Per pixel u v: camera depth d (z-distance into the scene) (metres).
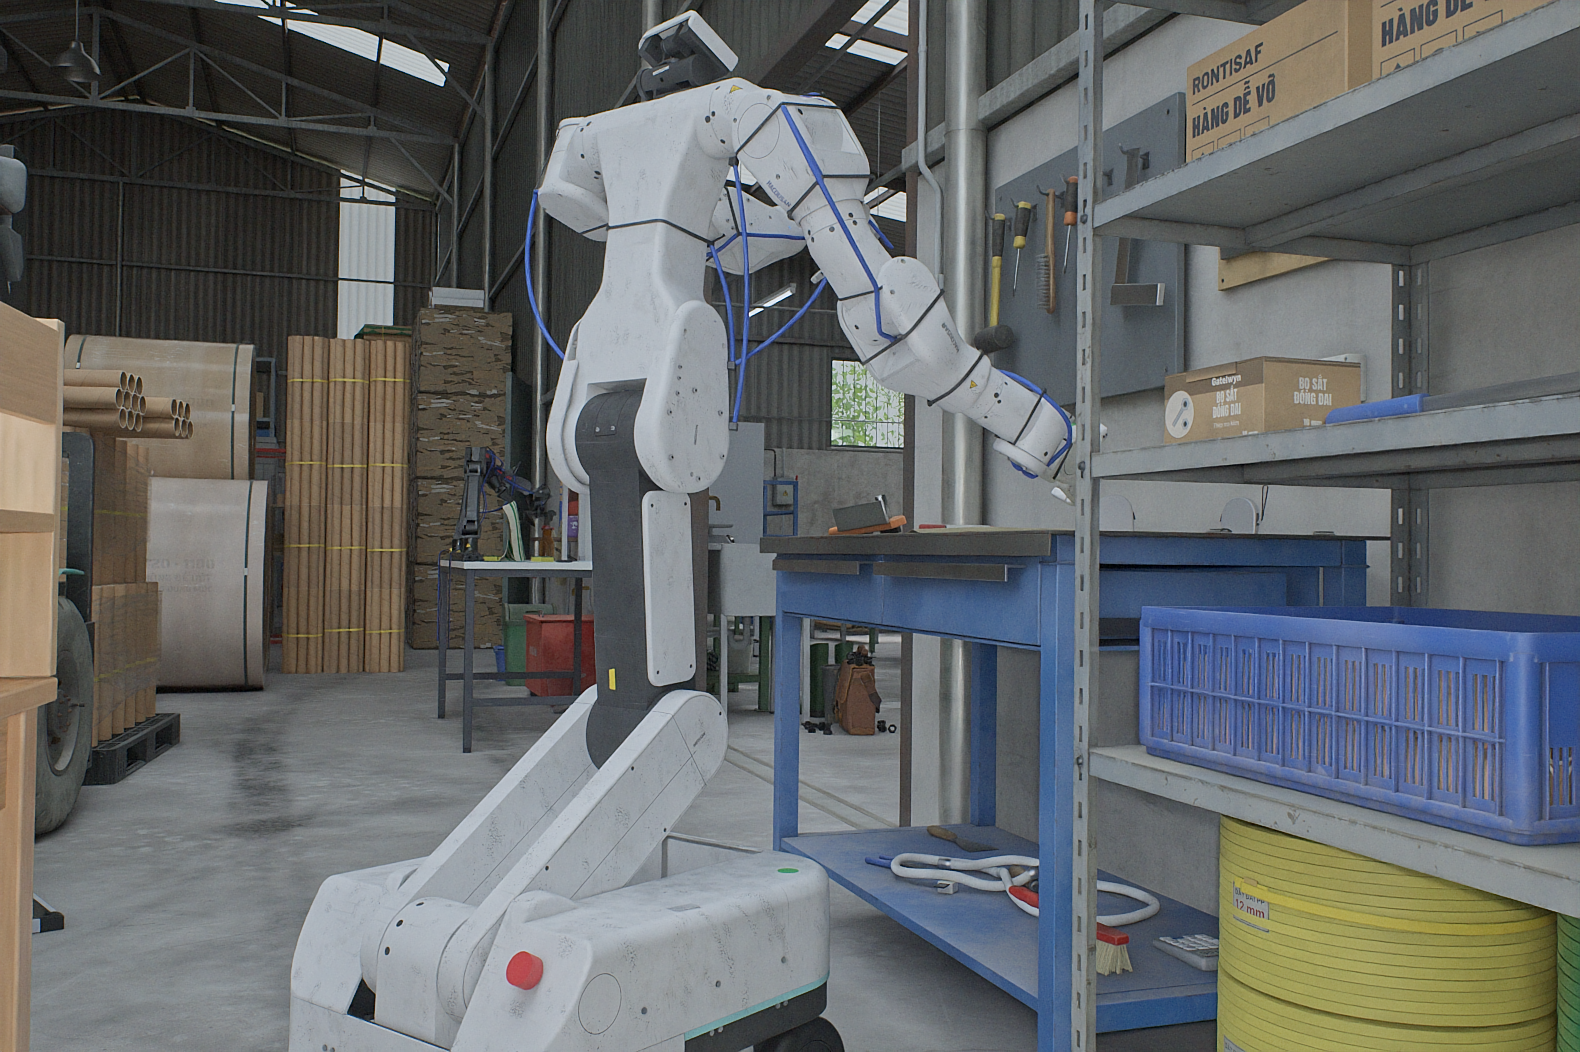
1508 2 1.322
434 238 19.791
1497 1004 1.490
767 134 1.810
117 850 3.682
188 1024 2.346
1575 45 1.238
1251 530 2.279
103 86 18.077
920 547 2.272
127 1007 2.429
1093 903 1.844
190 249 18.841
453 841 1.787
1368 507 2.152
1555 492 1.827
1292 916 1.561
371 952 1.682
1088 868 1.842
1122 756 1.756
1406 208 1.815
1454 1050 1.482
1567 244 1.816
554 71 10.027
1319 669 1.569
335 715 6.732
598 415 1.912
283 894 3.236
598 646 1.945
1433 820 1.321
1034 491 3.158
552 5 10.019
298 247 19.301
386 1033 1.635
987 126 3.391
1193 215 1.866
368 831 3.971
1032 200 3.111
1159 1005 1.955
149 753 5.199
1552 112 1.422
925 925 2.324
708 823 4.152
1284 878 1.570
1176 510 2.634
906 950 2.840
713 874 1.863
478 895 1.797
